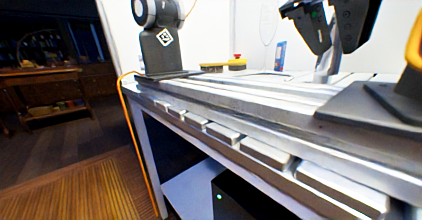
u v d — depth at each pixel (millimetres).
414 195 77
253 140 148
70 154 1464
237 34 786
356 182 96
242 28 754
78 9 3374
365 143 86
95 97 3578
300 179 111
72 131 1954
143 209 881
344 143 99
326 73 246
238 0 726
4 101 2708
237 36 790
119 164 1274
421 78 84
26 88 2830
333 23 259
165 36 302
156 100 312
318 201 105
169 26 307
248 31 735
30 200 984
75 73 2020
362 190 90
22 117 1825
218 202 509
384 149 81
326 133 99
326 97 150
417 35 80
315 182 103
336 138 96
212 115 189
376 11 173
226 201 466
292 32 596
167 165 1236
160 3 281
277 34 640
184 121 231
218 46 776
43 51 3239
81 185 1080
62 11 3232
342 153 98
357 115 80
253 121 150
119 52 509
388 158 86
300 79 436
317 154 108
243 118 158
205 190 718
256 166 141
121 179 1113
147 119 2196
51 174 1205
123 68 529
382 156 87
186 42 656
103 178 1132
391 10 406
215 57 783
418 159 73
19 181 1159
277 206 407
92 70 3378
